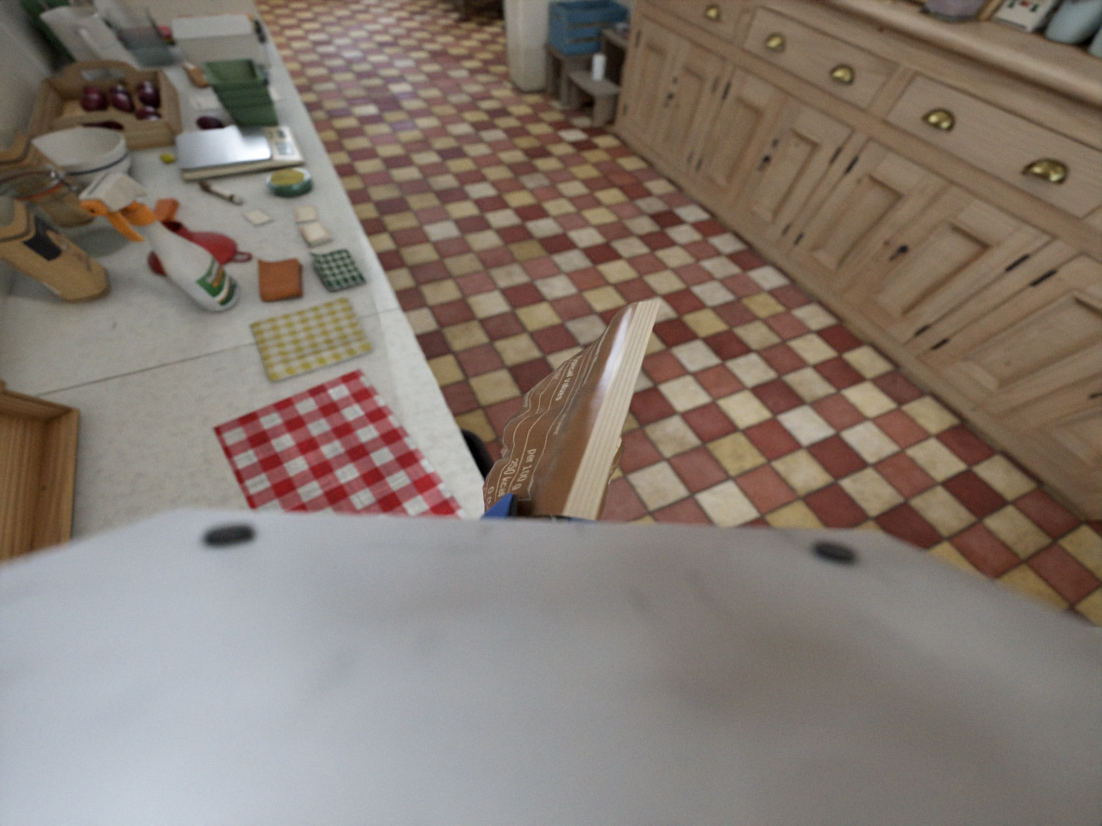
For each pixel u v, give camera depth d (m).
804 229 1.801
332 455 0.550
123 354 0.626
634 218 2.161
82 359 0.617
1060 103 1.052
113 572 0.051
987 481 1.410
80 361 0.615
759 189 1.913
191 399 0.588
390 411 0.591
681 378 1.593
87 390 0.589
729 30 1.725
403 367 0.637
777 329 1.762
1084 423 1.273
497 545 0.065
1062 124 1.063
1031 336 1.297
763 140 1.796
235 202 0.835
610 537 0.071
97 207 0.484
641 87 2.301
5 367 0.603
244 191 0.871
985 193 1.245
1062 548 1.296
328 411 0.586
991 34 1.145
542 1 2.524
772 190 1.869
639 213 2.188
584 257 1.967
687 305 1.818
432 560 0.059
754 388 1.583
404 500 0.521
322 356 0.628
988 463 1.449
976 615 0.051
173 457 0.540
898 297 1.591
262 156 0.896
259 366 0.625
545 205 2.188
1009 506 1.363
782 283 1.929
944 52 1.197
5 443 0.497
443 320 1.701
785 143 1.716
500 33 3.583
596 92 2.497
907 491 1.375
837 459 1.430
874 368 1.667
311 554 0.059
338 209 0.851
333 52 3.184
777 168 1.804
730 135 1.941
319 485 0.526
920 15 1.216
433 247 1.958
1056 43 1.128
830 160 1.589
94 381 0.599
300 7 3.711
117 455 0.537
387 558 0.059
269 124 1.013
